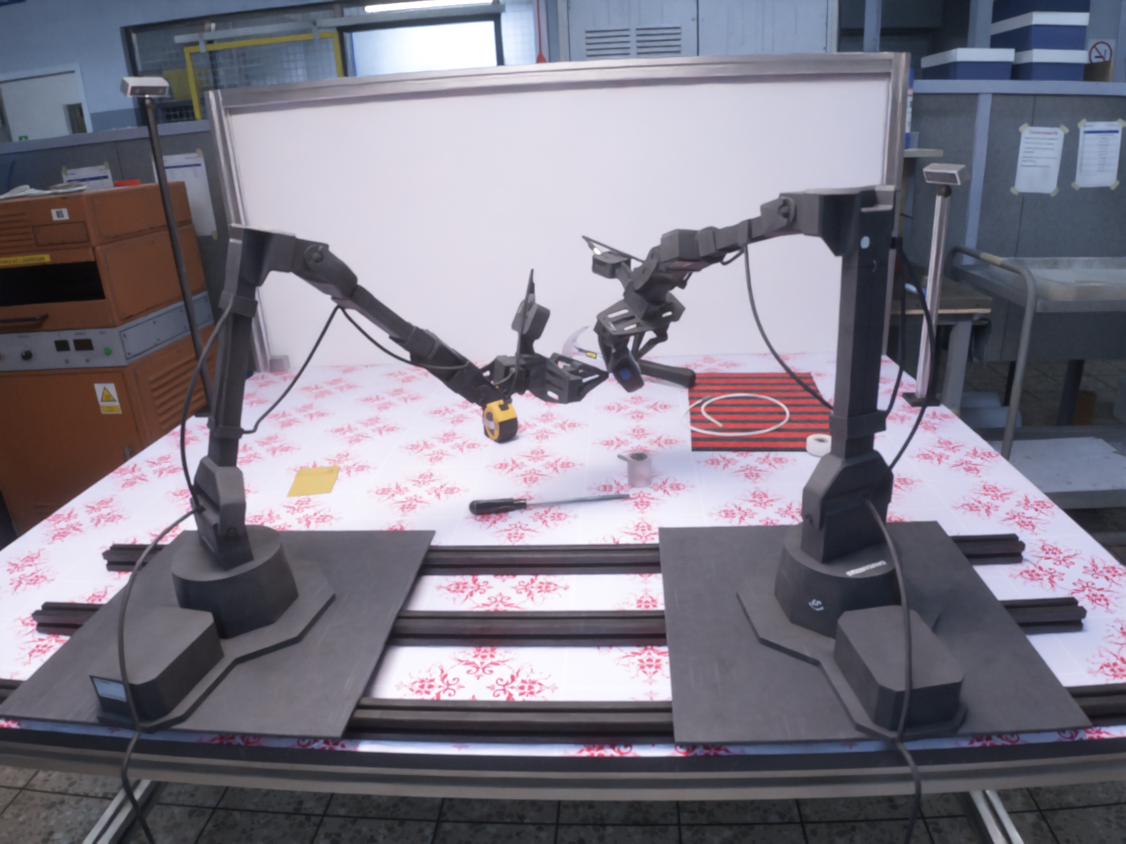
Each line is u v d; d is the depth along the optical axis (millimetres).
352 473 1270
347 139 1690
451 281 1803
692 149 1660
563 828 1430
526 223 1742
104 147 2546
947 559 866
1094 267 2214
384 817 1467
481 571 950
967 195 2336
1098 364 3990
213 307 2752
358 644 771
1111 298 1847
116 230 2064
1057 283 1870
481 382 969
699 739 627
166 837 1415
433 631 812
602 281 1784
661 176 1686
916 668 617
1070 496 2068
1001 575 887
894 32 7888
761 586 824
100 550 1045
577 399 1003
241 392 758
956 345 1897
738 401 1506
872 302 663
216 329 711
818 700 662
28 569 997
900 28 7699
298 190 1739
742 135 1643
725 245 818
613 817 1450
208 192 2591
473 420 1485
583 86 1622
